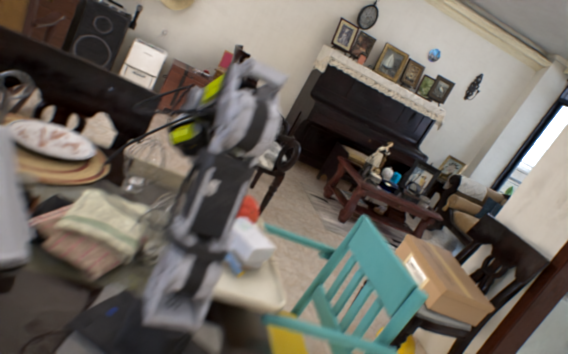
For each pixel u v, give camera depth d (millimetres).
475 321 2181
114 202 729
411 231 4437
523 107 5726
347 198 4368
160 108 4523
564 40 4754
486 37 5376
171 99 4514
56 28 4061
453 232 5010
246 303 842
